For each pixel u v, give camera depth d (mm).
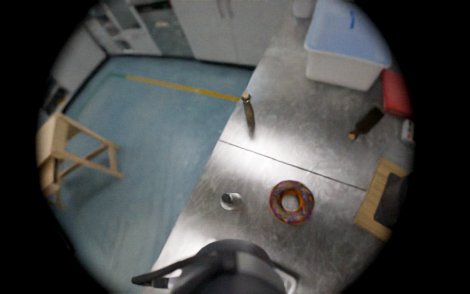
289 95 540
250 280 73
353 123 448
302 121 489
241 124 533
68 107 2576
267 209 407
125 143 1847
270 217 397
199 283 63
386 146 397
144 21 1826
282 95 546
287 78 573
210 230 415
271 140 485
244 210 419
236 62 1815
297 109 510
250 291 64
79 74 2530
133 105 2111
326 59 451
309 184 409
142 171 1624
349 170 399
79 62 2464
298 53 616
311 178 414
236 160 483
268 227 389
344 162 410
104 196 1601
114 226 1431
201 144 1603
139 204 1474
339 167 408
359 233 333
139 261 1246
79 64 2471
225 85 1875
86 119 2269
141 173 1617
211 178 476
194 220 435
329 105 491
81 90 2696
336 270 313
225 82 1896
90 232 1456
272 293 68
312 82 542
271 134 494
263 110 537
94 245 1386
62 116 1181
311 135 464
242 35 1480
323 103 498
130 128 1934
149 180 1560
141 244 1306
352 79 466
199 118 1751
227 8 1299
